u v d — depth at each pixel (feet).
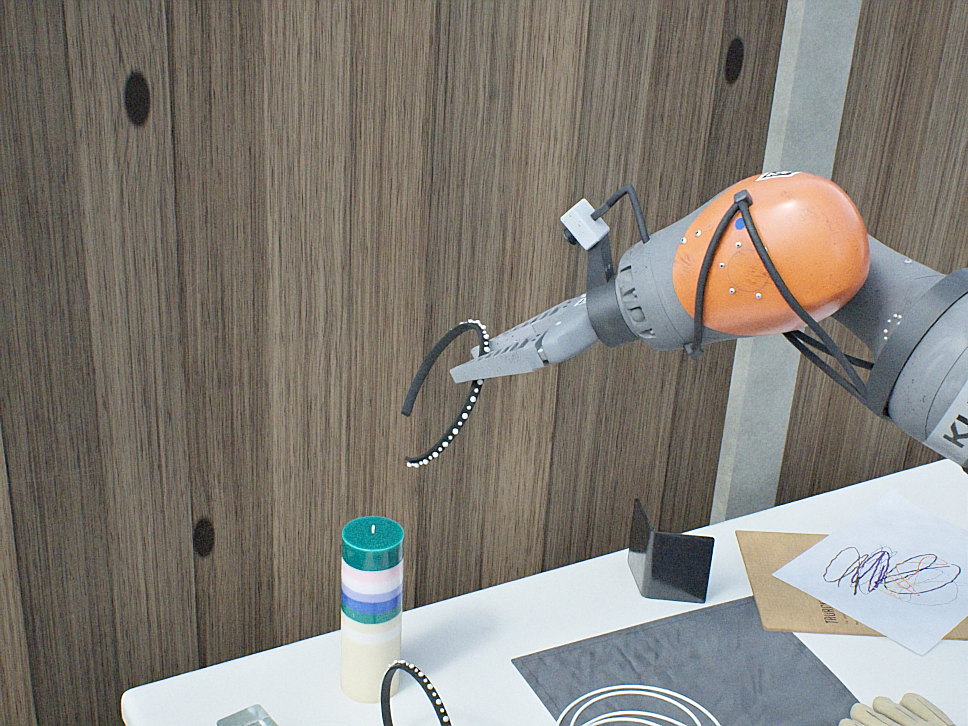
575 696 4.865
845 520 6.022
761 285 3.465
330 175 4.668
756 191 3.505
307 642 5.064
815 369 6.313
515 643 5.123
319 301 4.858
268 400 4.931
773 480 6.338
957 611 5.426
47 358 4.451
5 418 4.469
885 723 4.705
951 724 4.710
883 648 5.212
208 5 4.223
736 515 6.314
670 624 5.273
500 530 5.764
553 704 4.820
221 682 4.838
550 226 5.216
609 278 3.836
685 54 5.187
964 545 5.866
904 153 5.998
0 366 4.386
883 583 5.573
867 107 5.774
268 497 5.110
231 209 4.547
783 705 4.880
